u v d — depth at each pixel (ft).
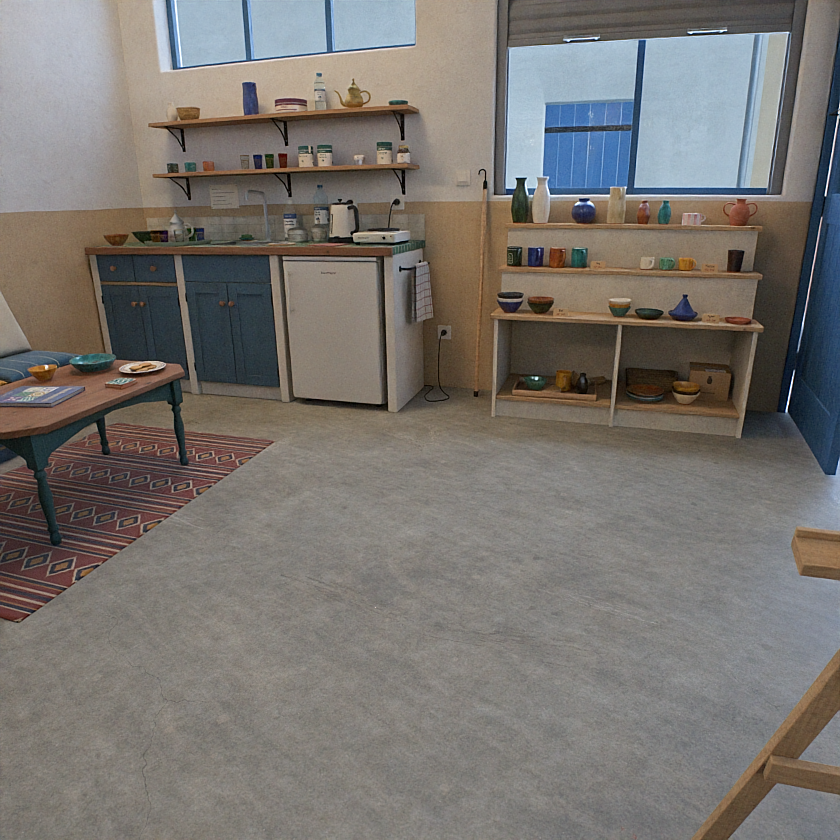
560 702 4.771
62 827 3.781
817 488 8.220
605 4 10.054
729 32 9.622
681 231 10.317
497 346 10.741
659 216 10.477
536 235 11.040
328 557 6.800
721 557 6.674
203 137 12.791
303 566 6.635
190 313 12.060
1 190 10.452
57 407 7.129
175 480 8.705
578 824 3.801
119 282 12.345
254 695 4.876
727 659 5.173
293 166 12.425
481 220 11.684
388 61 11.238
